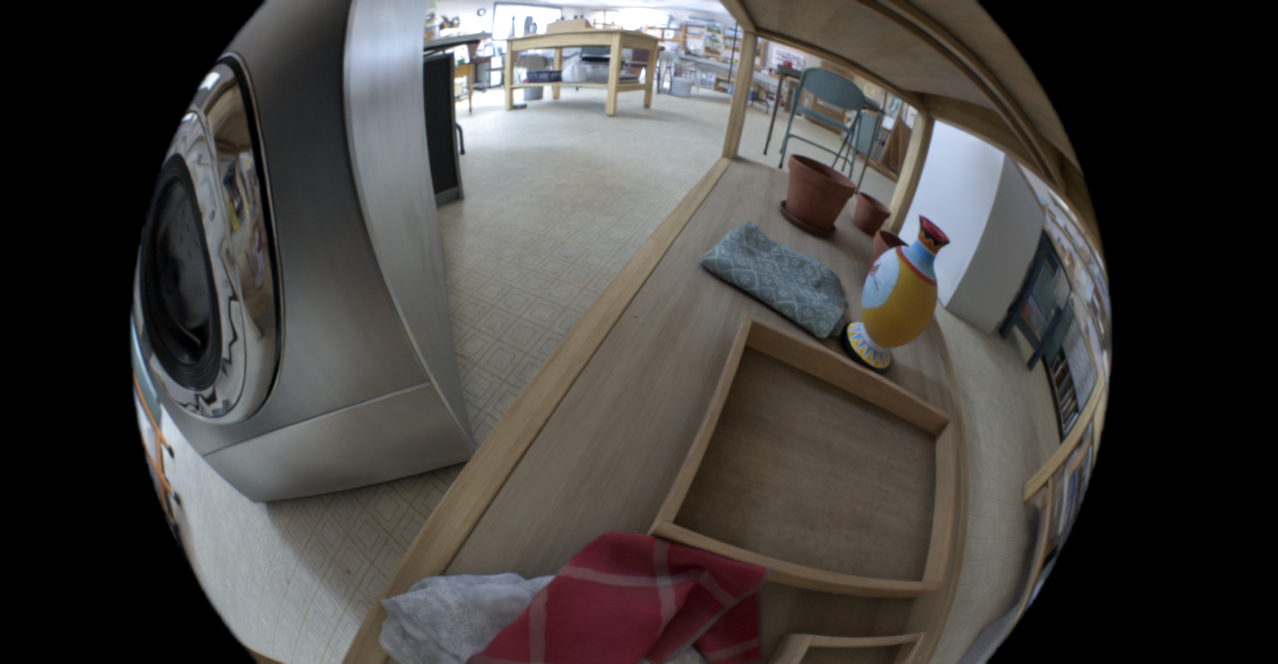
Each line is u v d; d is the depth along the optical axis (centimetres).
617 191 117.3
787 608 17.1
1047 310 80.7
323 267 17.9
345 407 28.0
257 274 12.6
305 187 13.0
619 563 19.0
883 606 14.5
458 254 85.7
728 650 14.4
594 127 191.7
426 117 78.9
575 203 108.4
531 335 67.9
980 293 81.3
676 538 18.7
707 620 15.8
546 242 91.0
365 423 30.8
